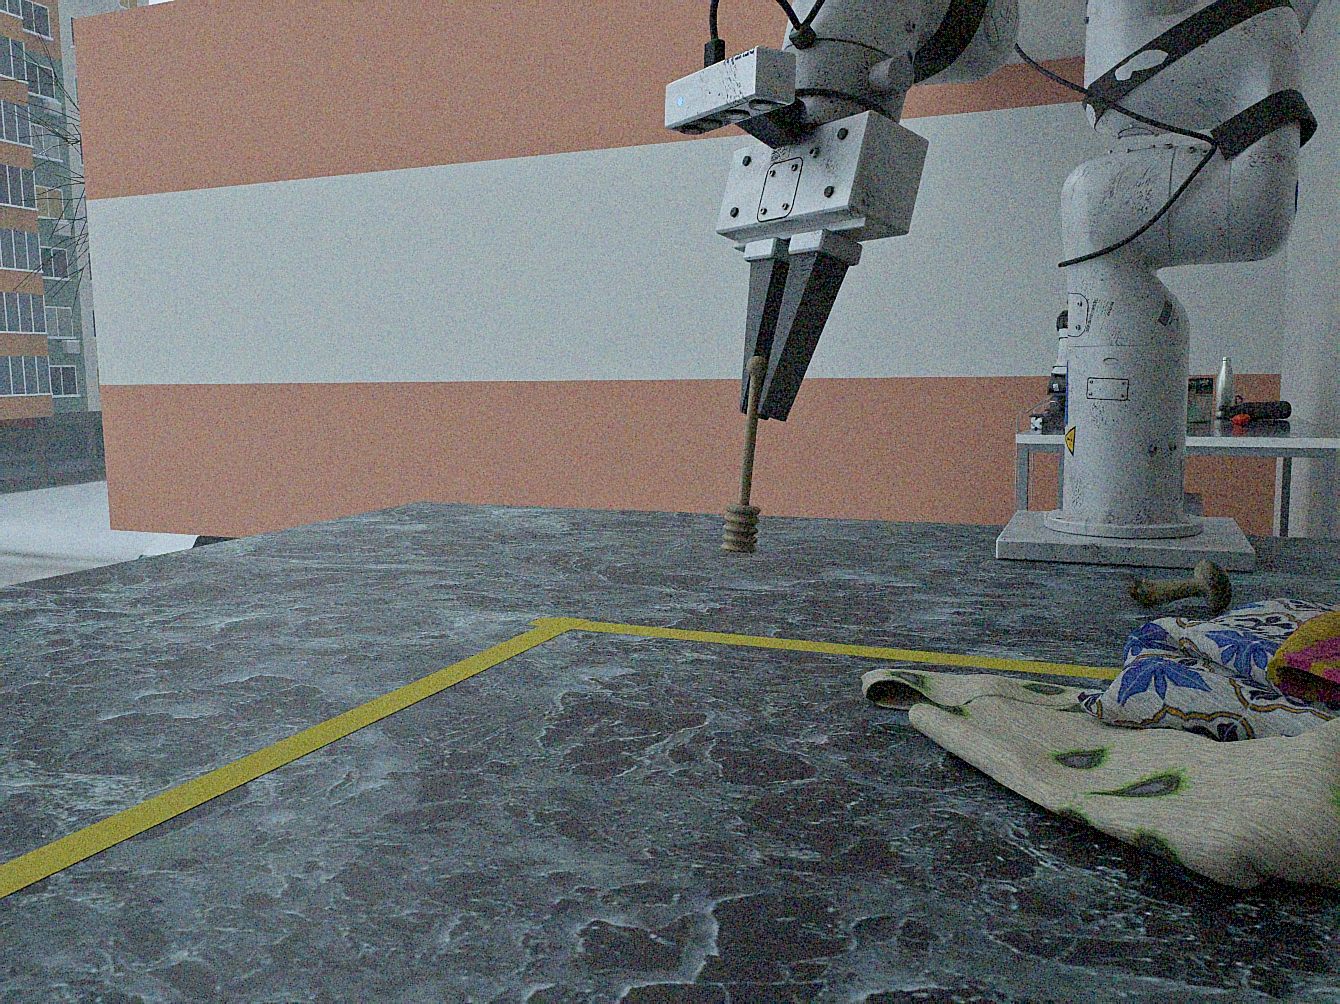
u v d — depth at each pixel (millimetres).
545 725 506
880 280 6731
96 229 9193
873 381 6817
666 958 306
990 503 6627
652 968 301
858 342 6826
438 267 7943
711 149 7052
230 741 491
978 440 6613
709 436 7280
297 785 438
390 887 351
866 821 395
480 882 353
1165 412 897
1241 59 838
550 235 7565
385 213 8066
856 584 815
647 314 7353
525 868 363
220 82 8516
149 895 348
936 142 6512
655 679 578
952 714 481
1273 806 340
